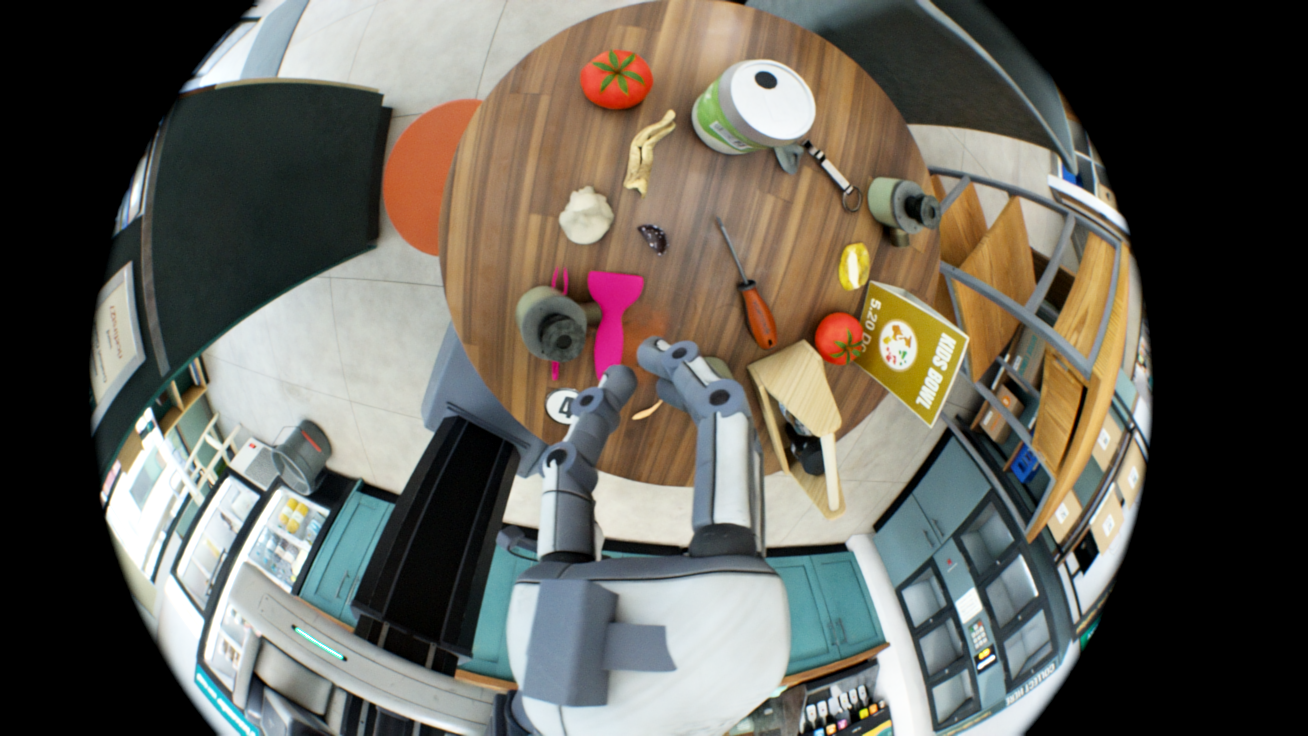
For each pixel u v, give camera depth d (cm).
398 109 69.6
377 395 129.1
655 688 5.7
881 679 107.5
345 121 51.2
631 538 177.2
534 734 5.9
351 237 77.7
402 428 138.6
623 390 17.4
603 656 6.2
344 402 131.5
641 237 30.4
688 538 178.1
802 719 102.0
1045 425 32.9
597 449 15.8
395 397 129.5
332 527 127.0
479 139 24.7
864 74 18.1
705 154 25.9
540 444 106.5
